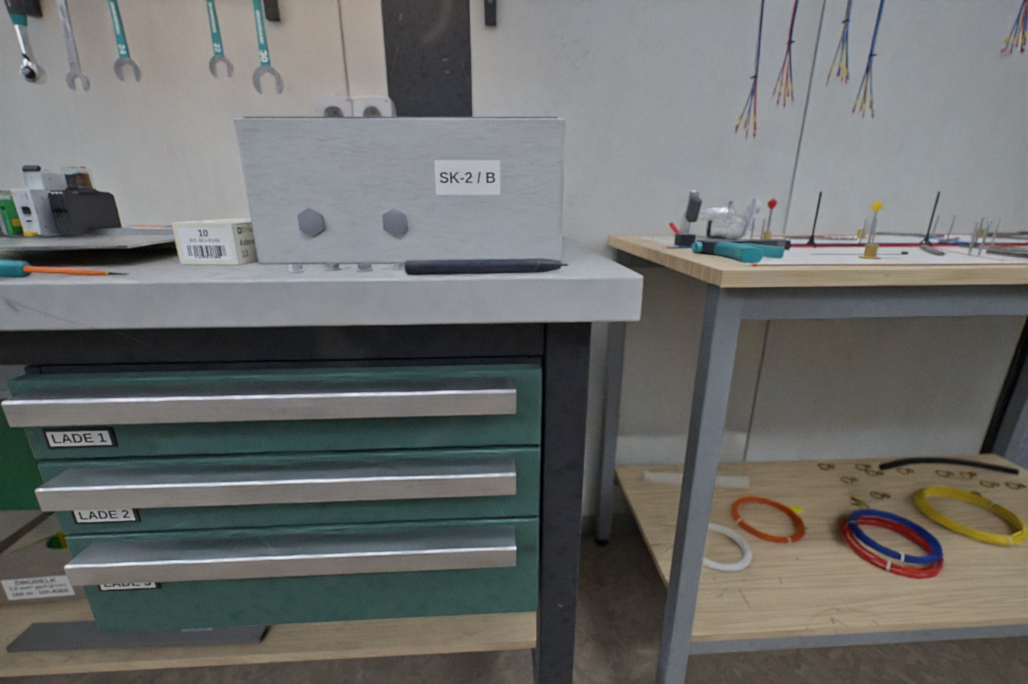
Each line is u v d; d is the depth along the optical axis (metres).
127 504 0.415
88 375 0.420
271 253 0.433
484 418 0.446
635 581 1.147
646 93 0.965
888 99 0.996
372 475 0.426
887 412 1.241
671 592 0.732
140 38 0.884
